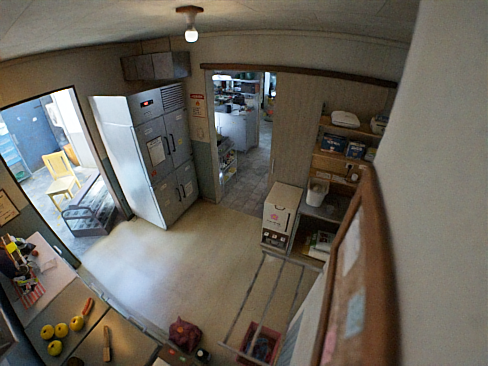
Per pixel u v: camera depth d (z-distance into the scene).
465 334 0.093
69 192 2.847
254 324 1.786
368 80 1.444
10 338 0.412
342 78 1.526
